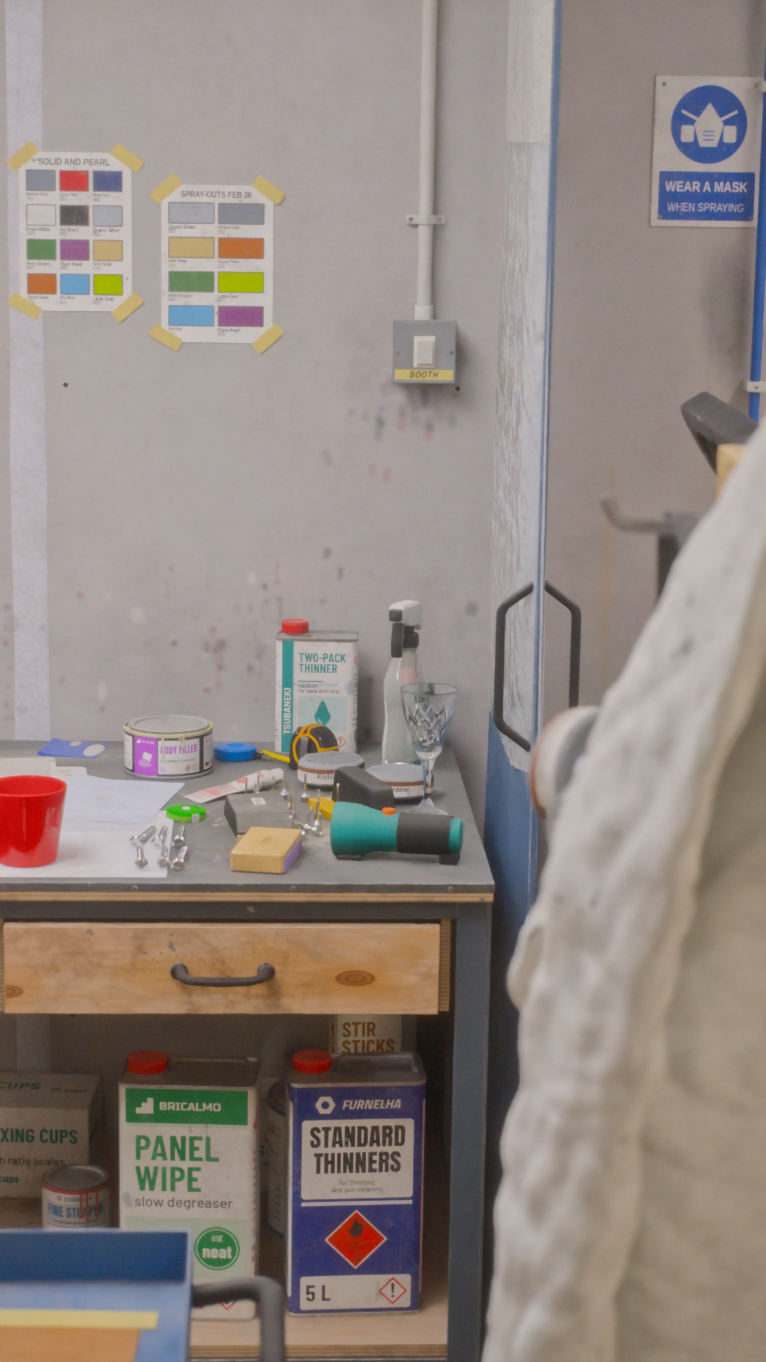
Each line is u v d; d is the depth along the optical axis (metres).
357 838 3.028
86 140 3.452
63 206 3.467
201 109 3.450
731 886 1.261
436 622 3.610
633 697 1.234
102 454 3.540
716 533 1.211
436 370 3.494
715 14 3.454
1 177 3.457
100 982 2.970
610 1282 1.249
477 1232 3.073
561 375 3.546
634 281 3.523
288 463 3.554
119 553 3.569
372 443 3.553
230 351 3.518
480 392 3.545
